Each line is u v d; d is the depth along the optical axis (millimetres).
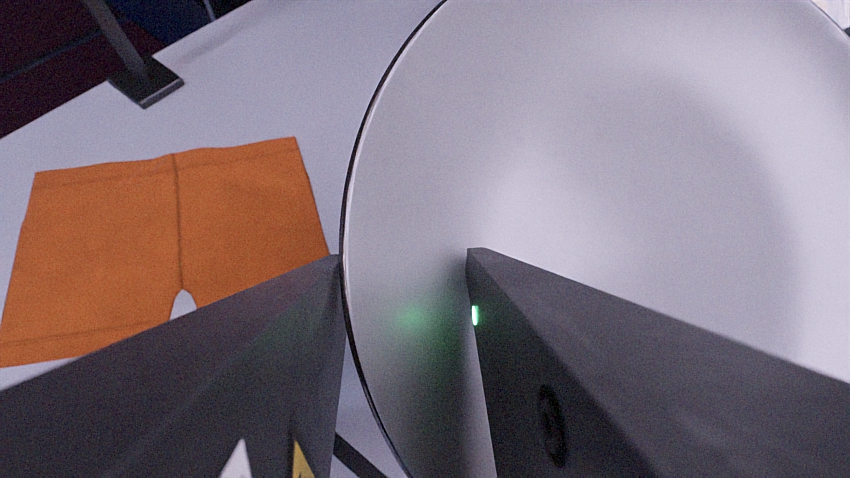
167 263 373
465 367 109
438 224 112
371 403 90
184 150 433
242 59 504
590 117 130
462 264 115
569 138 128
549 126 127
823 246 139
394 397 94
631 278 127
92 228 378
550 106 127
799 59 135
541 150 126
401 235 105
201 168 420
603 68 131
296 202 426
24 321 334
